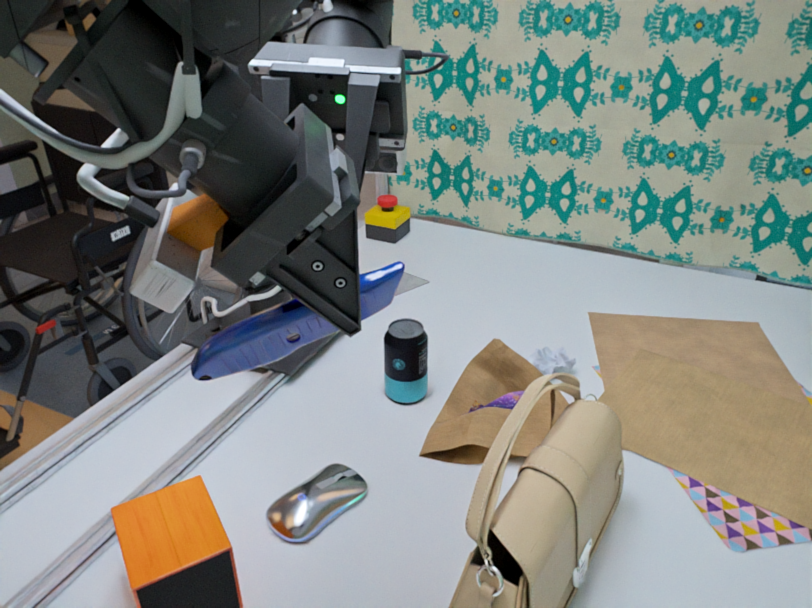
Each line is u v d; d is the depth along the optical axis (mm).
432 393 900
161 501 626
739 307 1099
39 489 753
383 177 1388
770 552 679
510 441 555
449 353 983
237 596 611
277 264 384
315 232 345
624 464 785
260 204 344
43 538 695
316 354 981
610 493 666
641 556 673
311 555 673
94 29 296
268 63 438
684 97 1113
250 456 796
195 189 4087
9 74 3390
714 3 1036
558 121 1215
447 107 1304
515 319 1066
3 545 688
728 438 819
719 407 871
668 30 1082
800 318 1069
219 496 742
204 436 801
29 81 3487
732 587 644
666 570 659
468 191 1358
